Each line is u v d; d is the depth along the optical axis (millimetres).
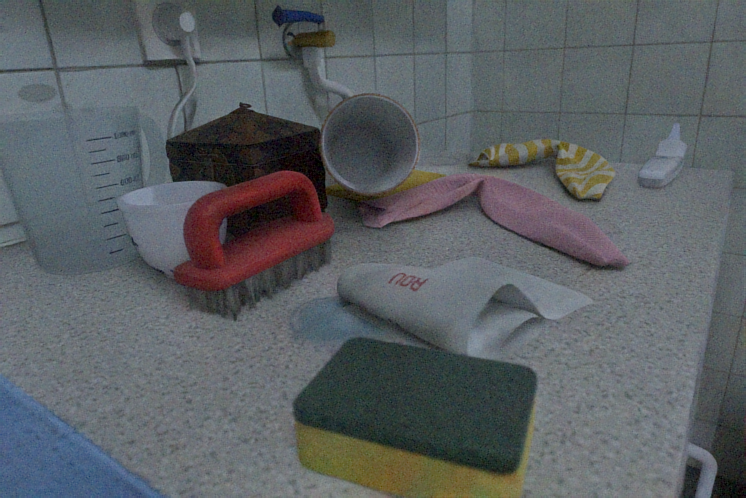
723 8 1055
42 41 543
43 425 250
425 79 1198
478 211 585
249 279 369
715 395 1293
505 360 299
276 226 443
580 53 1235
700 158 1159
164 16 623
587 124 1275
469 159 878
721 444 1320
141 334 348
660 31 1130
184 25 625
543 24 1263
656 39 1139
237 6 739
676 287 378
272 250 387
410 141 547
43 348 336
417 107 1189
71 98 577
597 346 308
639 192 631
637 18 1147
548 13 1249
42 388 292
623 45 1181
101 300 403
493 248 472
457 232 519
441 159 889
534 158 787
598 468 218
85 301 402
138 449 242
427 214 583
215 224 348
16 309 394
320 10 879
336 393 223
